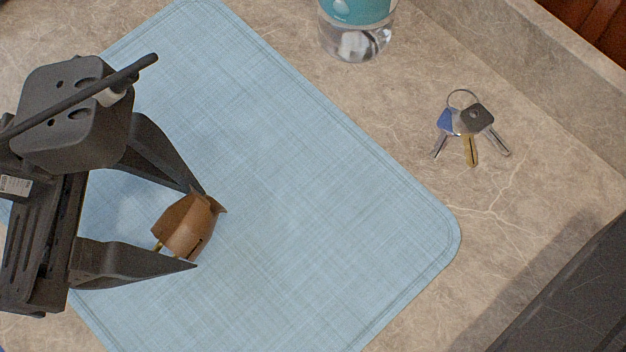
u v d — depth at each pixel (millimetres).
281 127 543
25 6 589
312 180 525
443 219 514
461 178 530
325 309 487
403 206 517
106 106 306
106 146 306
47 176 356
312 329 481
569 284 418
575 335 406
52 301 362
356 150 535
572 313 411
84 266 378
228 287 492
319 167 529
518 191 526
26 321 485
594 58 479
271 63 566
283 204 517
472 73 566
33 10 588
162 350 475
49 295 362
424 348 479
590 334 406
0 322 484
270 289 492
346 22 512
